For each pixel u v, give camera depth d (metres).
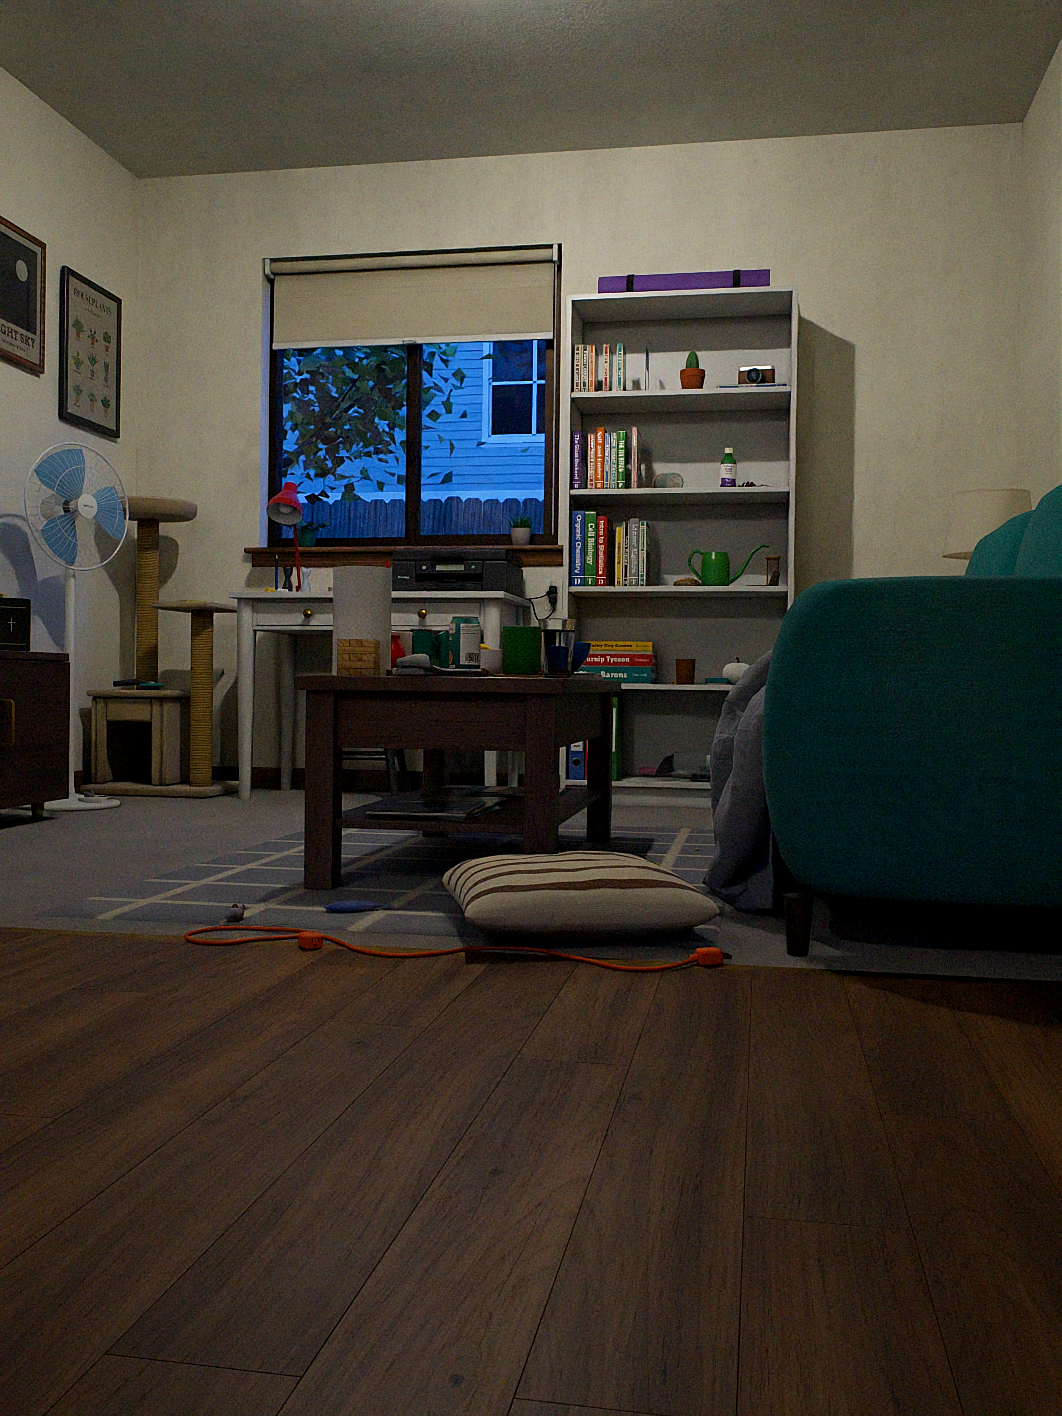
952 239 4.506
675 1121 1.220
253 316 4.982
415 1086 1.317
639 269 4.708
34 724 3.614
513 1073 1.365
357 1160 1.110
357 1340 0.806
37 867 2.813
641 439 4.679
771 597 4.600
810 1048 1.474
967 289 4.499
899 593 1.909
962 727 1.882
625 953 1.986
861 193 4.561
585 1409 0.732
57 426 4.510
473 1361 0.783
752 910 2.339
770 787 1.984
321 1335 0.811
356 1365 0.776
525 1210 1.009
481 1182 1.065
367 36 3.925
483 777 4.549
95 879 2.655
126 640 5.023
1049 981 1.826
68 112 4.477
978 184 4.489
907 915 2.351
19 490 4.286
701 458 4.640
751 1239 0.961
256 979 1.781
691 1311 0.849
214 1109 1.238
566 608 4.451
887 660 1.906
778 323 4.586
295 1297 0.861
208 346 5.017
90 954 1.929
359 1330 0.818
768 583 4.358
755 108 4.381
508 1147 1.146
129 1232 0.959
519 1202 1.024
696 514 4.646
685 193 4.674
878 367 4.556
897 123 4.482
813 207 4.592
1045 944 2.097
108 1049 1.434
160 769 4.604
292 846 3.187
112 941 2.027
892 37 3.891
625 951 2.001
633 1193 1.046
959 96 4.272
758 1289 0.881
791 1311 0.850
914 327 4.533
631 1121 1.219
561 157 4.756
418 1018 1.584
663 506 4.667
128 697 4.625
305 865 2.534
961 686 1.883
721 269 4.653
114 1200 1.018
